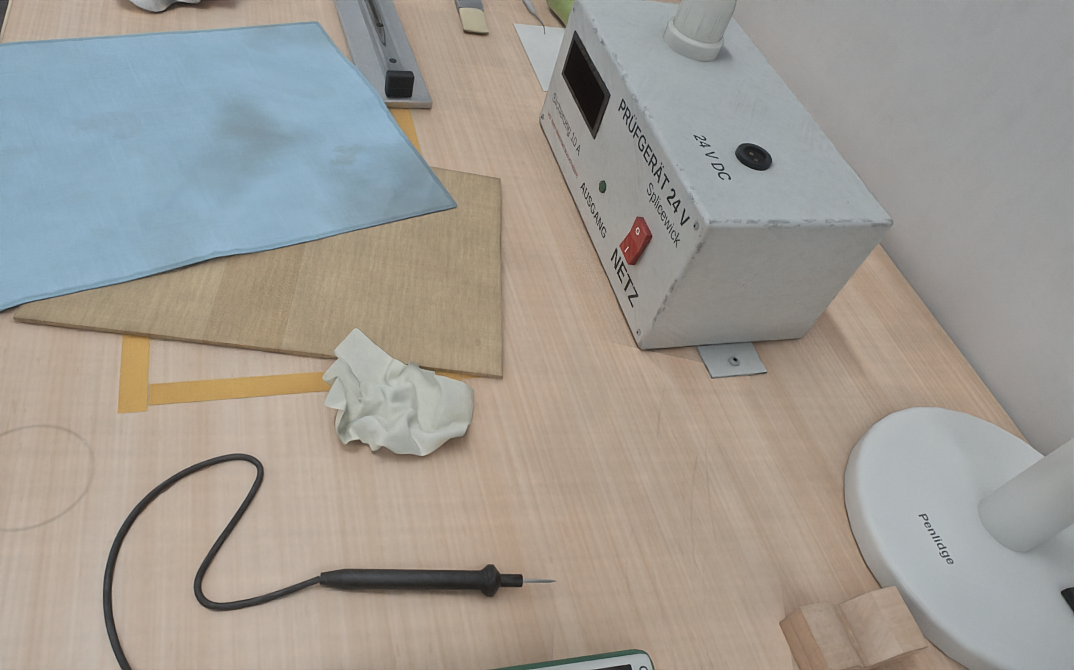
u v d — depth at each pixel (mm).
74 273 476
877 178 731
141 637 360
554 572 431
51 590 364
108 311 467
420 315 525
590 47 603
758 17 884
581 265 605
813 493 512
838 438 550
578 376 529
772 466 519
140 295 480
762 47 880
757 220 476
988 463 535
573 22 631
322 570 401
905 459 521
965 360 643
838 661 409
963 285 649
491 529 439
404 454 457
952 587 463
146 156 558
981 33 621
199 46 668
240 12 720
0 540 373
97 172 537
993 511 487
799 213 492
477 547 430
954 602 457
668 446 509
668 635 423
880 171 727
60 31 637
